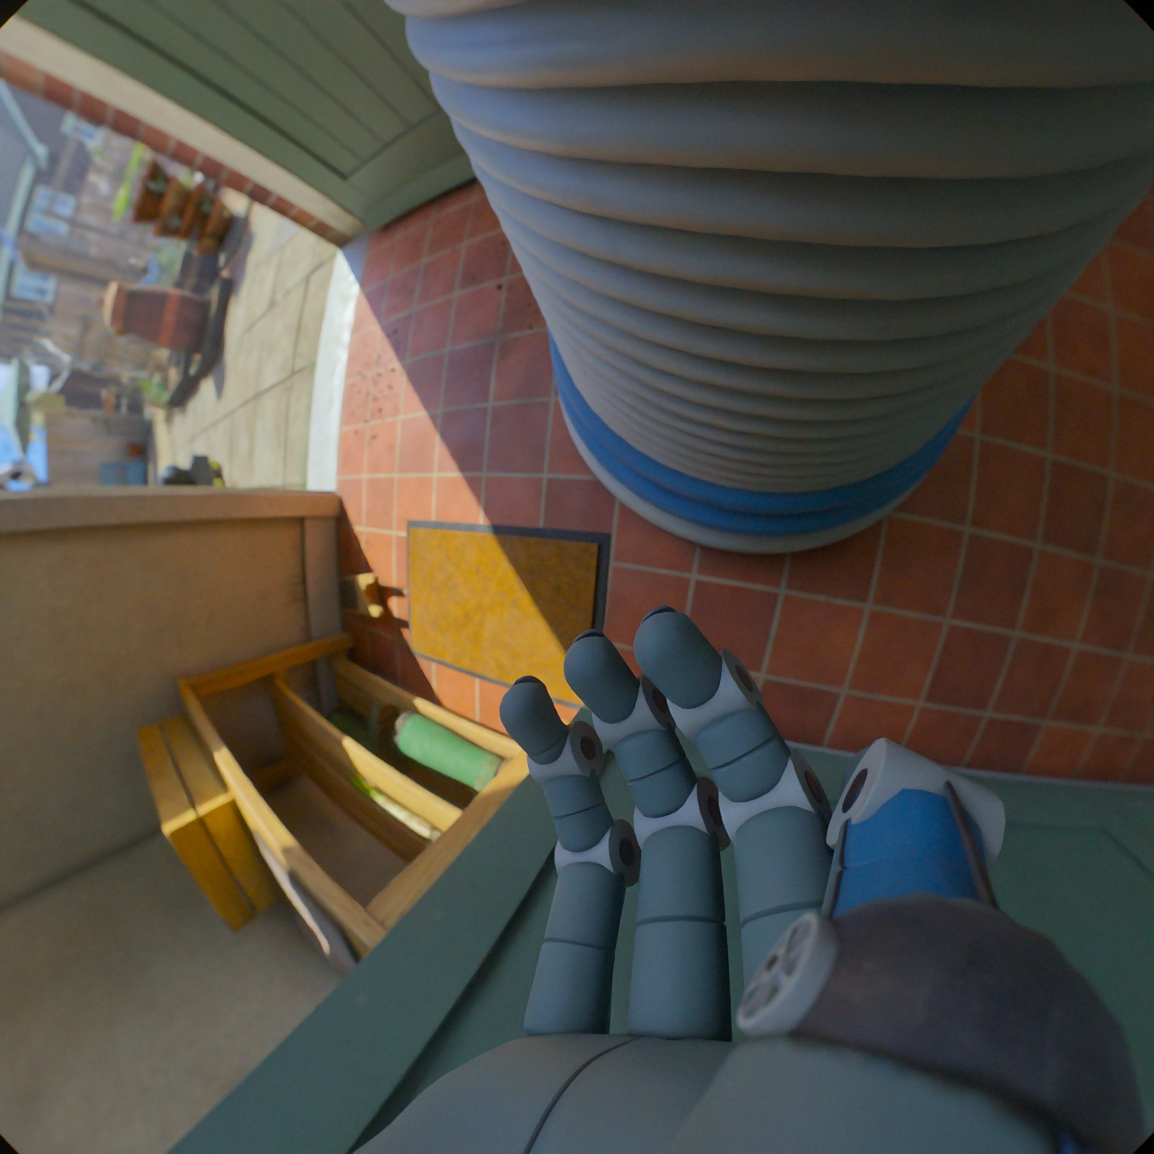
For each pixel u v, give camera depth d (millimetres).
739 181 60
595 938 78
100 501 354
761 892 59
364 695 892
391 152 467
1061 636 295
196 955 282
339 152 437
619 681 117
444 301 671
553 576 648
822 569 471
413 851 578
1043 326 237
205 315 1285
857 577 449
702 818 96
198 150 301
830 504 271
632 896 223
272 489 744
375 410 807
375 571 886
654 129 51
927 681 413
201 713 461
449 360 687
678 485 324
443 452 727
